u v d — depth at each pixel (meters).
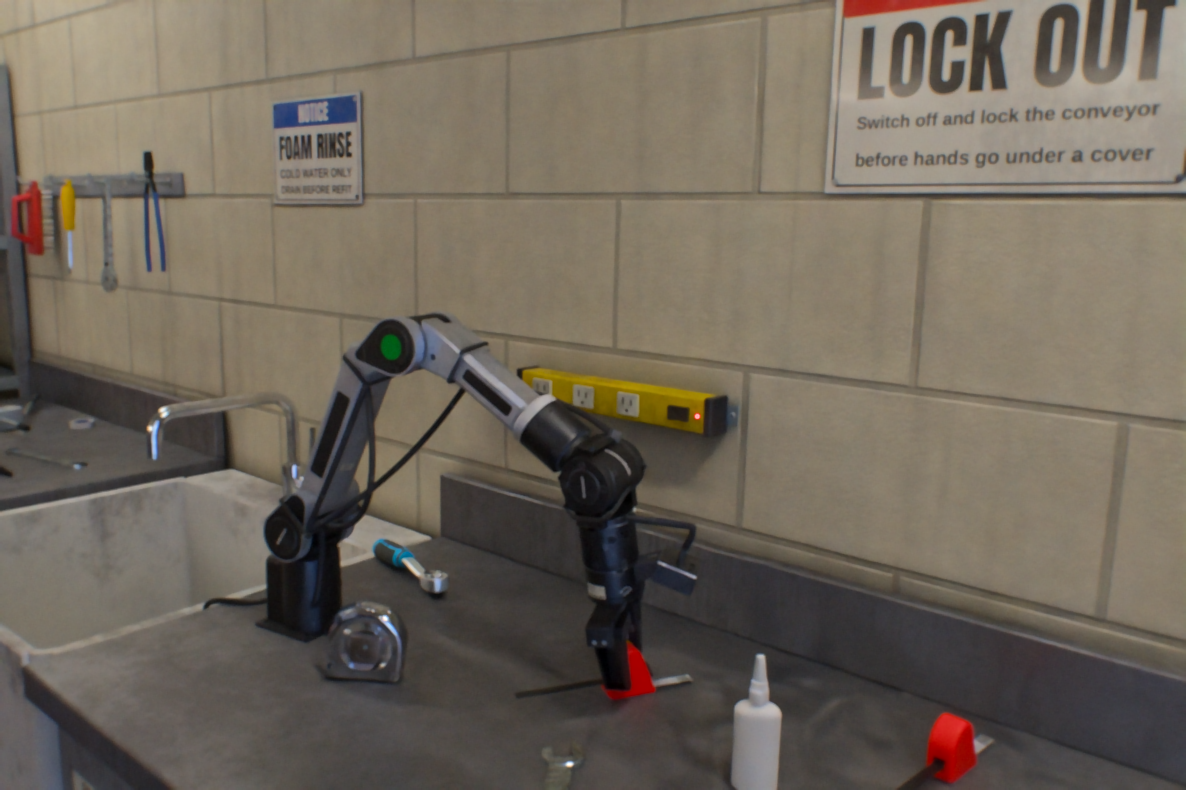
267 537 1.116
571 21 1.255
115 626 1.790
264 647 1.097
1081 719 0.909
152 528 1.821
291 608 1.130
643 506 1.275
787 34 1.061
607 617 0.930
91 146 2.203
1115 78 0.859
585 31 1.242
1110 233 0.880
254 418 1.886
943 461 1.006
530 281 1.359
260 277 1.810
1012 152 0.923
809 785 0.849
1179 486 0.868
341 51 1.572
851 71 1.016
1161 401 0.870
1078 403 0.915
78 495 1.744
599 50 1.231
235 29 1.764
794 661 1.090
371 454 1.005
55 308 2.446
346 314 1.650
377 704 0.974
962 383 0.983
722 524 1.197
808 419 1.102
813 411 1.097
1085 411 0.912
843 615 1.059
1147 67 0.842
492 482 1.461
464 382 0.983
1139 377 0.879
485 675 1.041
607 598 0.953
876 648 1.038
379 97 1.524
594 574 0.952
